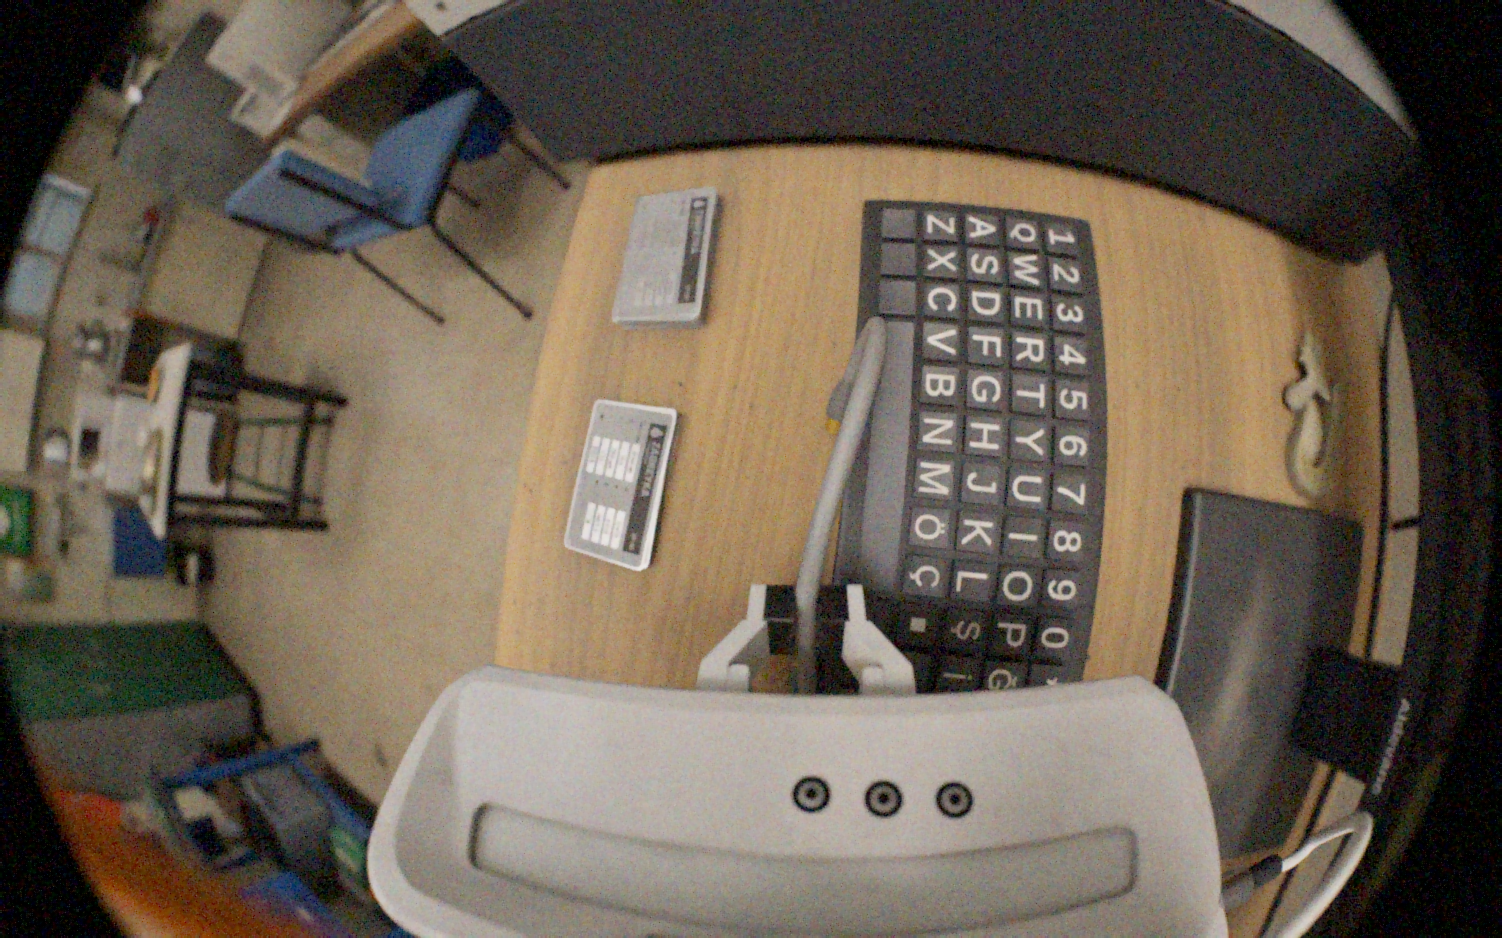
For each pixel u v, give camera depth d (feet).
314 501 4.871
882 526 0.696
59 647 2.230
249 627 5.597
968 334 0.686
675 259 0.856
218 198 3.568
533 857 0.251
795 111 0.744
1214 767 0.504
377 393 4.781
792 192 0.860
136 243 3.751
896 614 0.692
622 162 0.983
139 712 2.998
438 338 4.543
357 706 4.514
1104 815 0.220
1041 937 0.169
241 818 3.385
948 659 0.650
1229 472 0.593
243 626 5.692
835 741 0.309
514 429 4.096
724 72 0.668
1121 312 0.674
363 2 2.536
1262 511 0.531
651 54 0.634
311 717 4.851
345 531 4.753
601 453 0.879
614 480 0.866
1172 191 0.645
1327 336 0.513
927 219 0.718
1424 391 0.197
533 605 0.924
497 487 4.090
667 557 0.854
